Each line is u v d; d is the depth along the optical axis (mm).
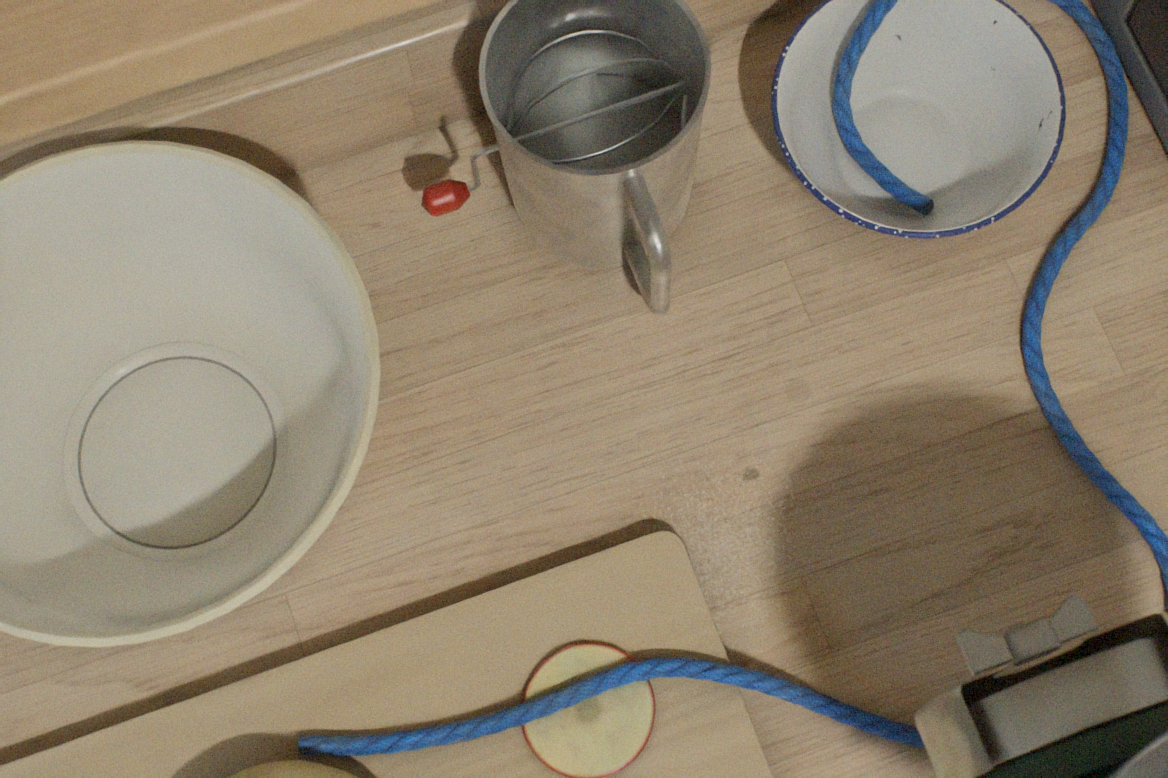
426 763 879
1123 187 984
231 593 802
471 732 874
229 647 921
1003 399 948
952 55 989
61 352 939
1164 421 942
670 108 932
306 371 927
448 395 959
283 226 879
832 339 962
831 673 906
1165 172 986
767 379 956
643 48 940
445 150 1005
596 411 954
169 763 883
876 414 948
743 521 932
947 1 967
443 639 898
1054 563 920
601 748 874
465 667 893
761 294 971
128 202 901
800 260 977
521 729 883
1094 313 962
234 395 952
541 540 933
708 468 942
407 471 947
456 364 965
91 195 892
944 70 993
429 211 934
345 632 921
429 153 1004
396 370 965
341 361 898
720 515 934
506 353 966
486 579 927
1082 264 971
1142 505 928
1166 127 973
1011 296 966
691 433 948
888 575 921
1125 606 912
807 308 968
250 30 463
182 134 919
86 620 843
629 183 862
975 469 937
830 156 989
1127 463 935
